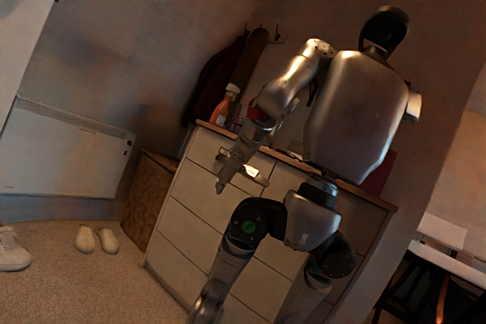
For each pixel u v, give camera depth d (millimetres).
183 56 1301
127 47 981
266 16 1524
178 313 852
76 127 866
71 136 861
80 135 896
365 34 506
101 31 843
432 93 958
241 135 486
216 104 1445
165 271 957
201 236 896
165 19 1073
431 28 996
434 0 1009
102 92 979
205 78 1492
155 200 1152
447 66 938
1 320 520
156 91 1258
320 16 1321
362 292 963
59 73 781
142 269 1021
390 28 451
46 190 841
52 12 690
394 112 419
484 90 1652
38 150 763
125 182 1326
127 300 776
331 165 439
